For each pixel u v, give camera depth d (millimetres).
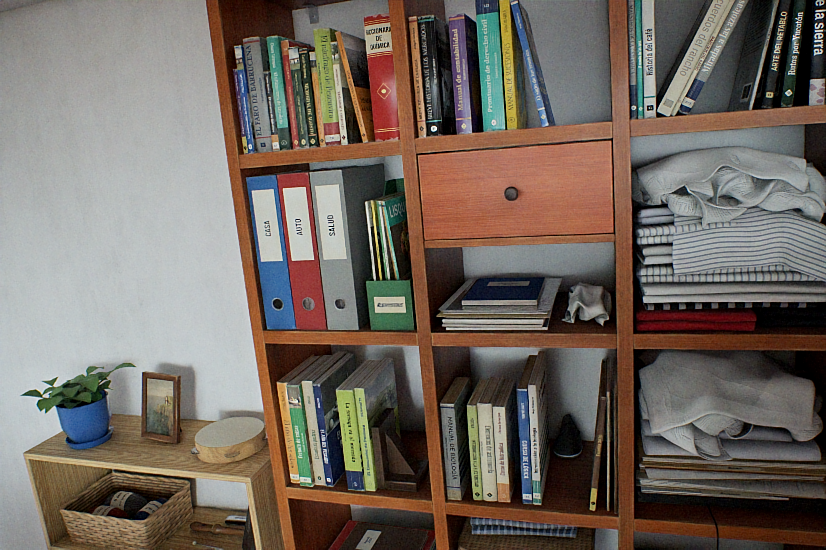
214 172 1760
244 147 1356
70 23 1793
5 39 1877
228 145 1345
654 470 1230
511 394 1401
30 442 2247
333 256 1346
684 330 1174
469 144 1192
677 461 1230
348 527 1751
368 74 1339
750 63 1107
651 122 1089
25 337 2132
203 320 1886
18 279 2081
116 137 1833
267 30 1466
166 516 1876
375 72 1233
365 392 1412
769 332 1120
